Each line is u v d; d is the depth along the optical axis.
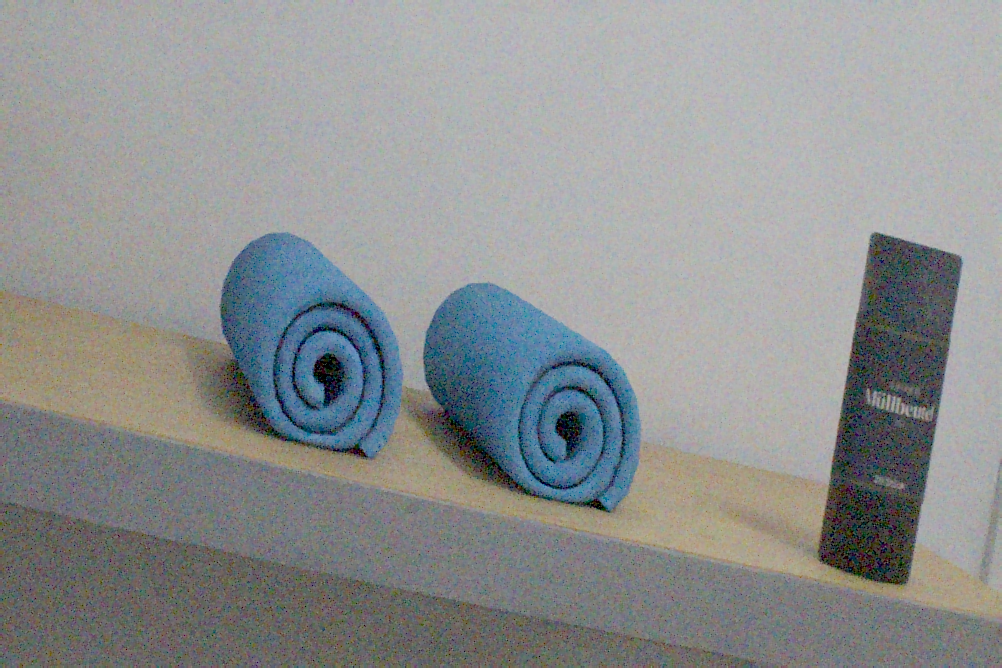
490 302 1.241
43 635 1.359
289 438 1.056
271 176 1.367
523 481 1.087
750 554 1.089
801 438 1.480
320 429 1.061
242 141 1.360
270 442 1.037
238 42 1.352
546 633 1.447
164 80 1.343
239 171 1.361
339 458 1.046
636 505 1.150
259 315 1.086
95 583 1.365
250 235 1.367
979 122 1.490
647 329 1.442
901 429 1.102
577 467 1.096
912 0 1.467
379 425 1.066
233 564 1.387
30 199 1.329
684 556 1.046
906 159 1.478
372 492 1.003
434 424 1.248
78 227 1.338
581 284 1.427
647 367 1.445
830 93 1.459
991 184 1.497
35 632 1.358
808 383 1.477
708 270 1.449
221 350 1.314
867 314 1.113
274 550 0.993
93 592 1.365
